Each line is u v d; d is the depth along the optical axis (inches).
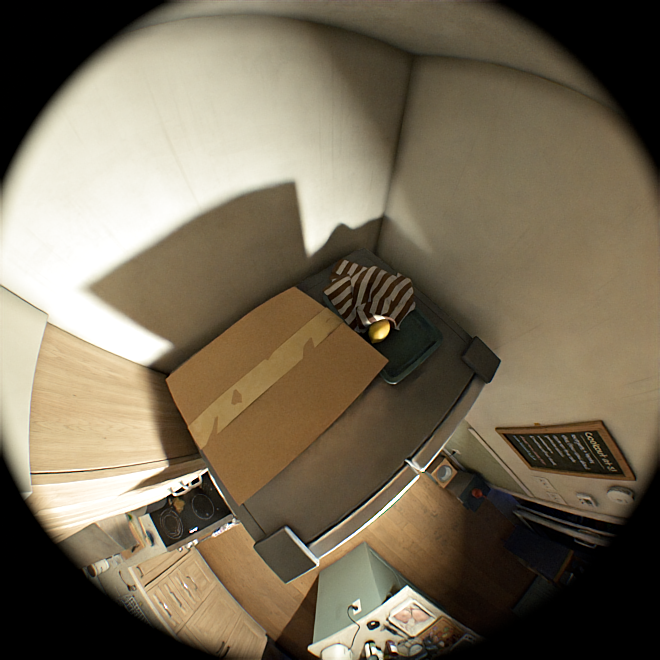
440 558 39.93
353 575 32.60
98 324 10.07
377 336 19.71
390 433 16.36
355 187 20.95
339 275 26.22
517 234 14.53
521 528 35.78
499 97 7.45
